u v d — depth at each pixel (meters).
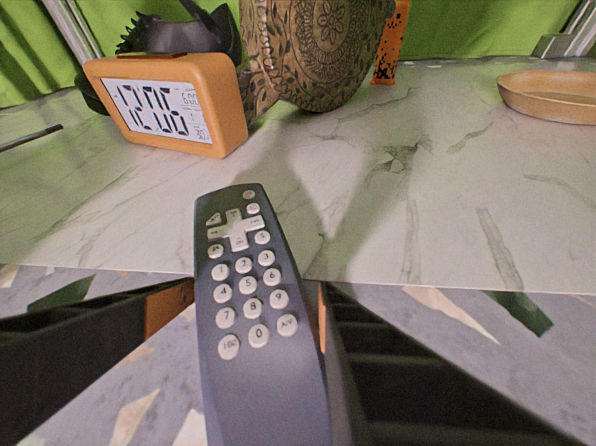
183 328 0.106
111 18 0.516
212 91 0.178
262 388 0.071
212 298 0.094
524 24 0.460
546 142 0.209
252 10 0.204
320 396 0.069
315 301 0.112
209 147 0.213
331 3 0.225
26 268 0.138
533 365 0.088
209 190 0.185
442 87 0.349
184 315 0.111
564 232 0.132
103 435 0.081
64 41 0.525
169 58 0.181
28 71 0.459
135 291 0.084
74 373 0.054
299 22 0.216
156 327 0.082
